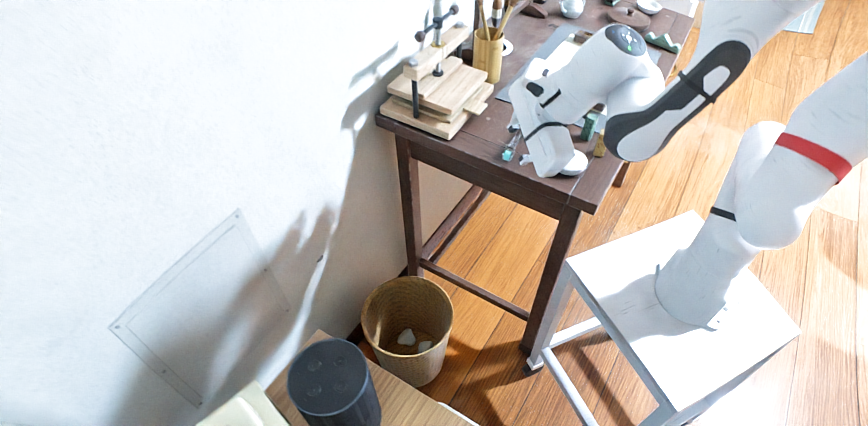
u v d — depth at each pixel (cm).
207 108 68.5
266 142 82.5
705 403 122.0
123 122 57.1
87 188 56.4
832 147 55.2
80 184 55.3
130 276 68.7
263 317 103.7
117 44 51.9
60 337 61.1
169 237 72.6
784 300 165.9
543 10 136.4
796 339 155.8
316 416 46.3
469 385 146.7
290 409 61.4
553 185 93.1
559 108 78.1
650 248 103.0
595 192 91.9
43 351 59.8
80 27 48.3
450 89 101.8
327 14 81.3
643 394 145.0
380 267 146.8
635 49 66.4
